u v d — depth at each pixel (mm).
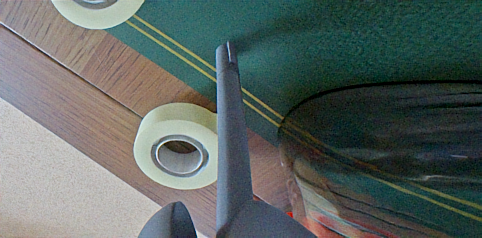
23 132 1395
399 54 147
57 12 201
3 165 1579
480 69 147
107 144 241
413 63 148
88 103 228
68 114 241
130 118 220
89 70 213
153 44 186
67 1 173
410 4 139
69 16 177
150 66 195
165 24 178
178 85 194
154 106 208
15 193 1664
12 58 234
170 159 214
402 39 145
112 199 1393
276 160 192
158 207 1308
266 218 56
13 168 1559
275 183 200
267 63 165
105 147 243
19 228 1832
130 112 218
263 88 173
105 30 194
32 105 251
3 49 233
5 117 1391
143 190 251
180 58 184
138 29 185
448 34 143
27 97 248
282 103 173
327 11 145
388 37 145
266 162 195
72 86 226
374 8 141
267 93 173
